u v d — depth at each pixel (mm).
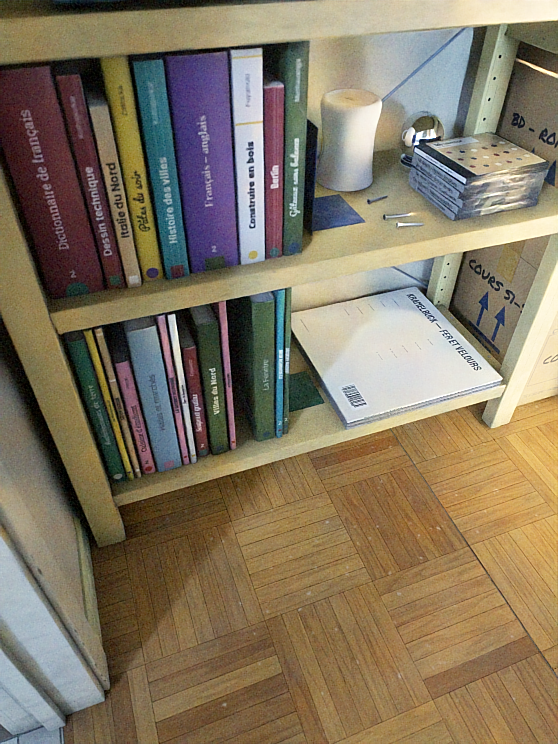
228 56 540
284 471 1041
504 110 990
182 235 631
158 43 481
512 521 969
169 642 814
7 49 446
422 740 728
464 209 770
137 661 795
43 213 564
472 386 1005
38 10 460
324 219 774
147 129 544
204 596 865
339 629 831
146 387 759
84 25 454
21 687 625
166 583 880
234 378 995
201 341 747
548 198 832
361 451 1078
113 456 829
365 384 1005
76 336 687
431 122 839
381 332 1115
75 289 631
